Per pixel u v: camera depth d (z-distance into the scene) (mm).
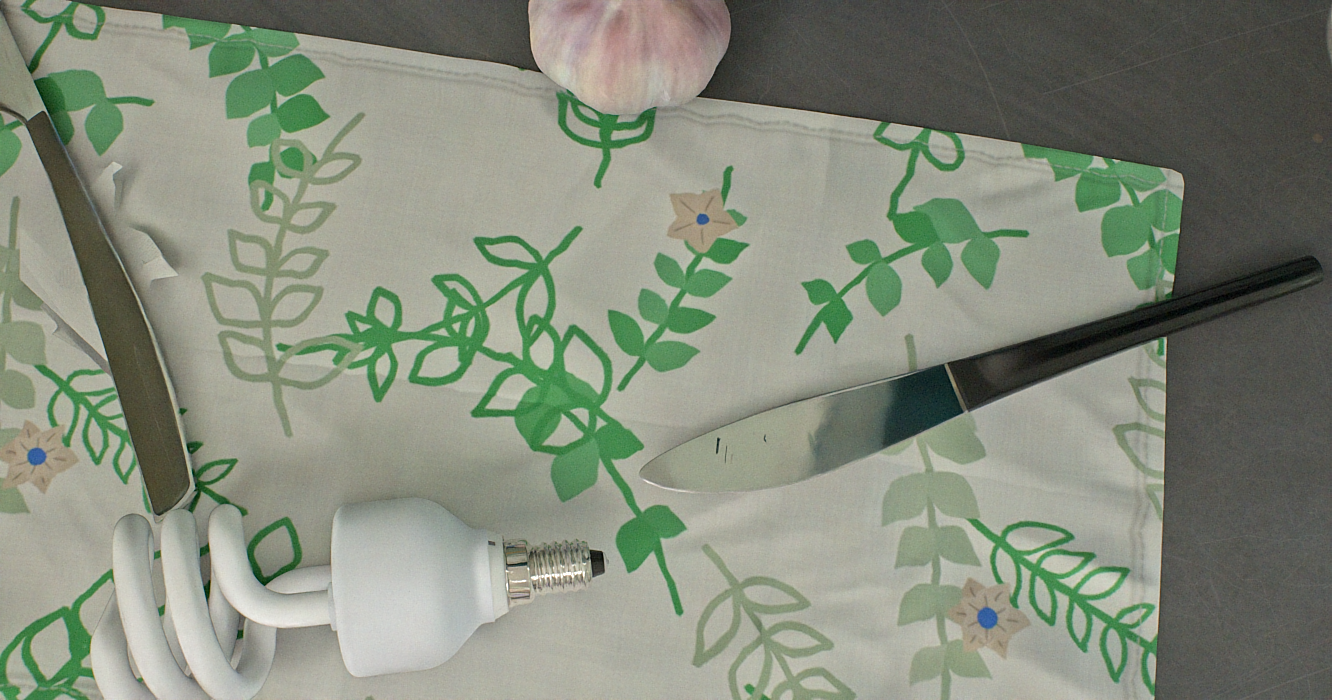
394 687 367
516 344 398
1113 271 409
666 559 379
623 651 371
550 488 385
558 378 395
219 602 364
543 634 372
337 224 409
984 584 379
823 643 373
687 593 376
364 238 407
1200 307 396
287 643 370
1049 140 423
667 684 369
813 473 381
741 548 380
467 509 382
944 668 371
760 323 401
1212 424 395
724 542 381
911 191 416
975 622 375
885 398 388
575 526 381
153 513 374
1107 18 437
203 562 376
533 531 381
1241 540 385
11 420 387
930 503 385
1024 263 409
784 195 414
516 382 394
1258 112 427
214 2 432
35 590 373
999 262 409
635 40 387
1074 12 437
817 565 379
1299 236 414
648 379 395
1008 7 437
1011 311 404
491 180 414
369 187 413
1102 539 383
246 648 359
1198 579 381
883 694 369
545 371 395
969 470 388
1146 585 379
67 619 371
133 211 409
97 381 392
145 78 422
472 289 403
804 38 432
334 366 394
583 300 403
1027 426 393
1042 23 436
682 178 416
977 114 425
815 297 404
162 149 415
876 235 411
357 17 432
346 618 330
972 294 405
